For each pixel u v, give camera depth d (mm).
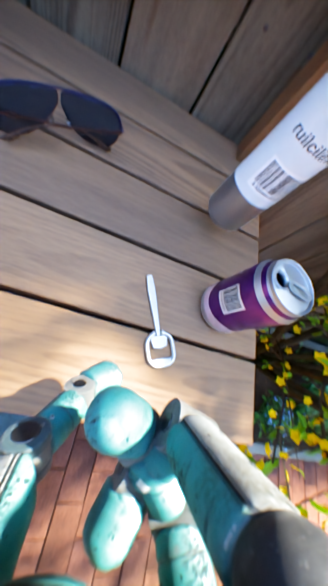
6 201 232
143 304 261
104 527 98
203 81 386
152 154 338
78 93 234
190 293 293
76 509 840
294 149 191
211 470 61
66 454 876
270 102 393
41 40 314
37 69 297
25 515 80
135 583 846
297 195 554
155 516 100
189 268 304
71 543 807
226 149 421
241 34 326
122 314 247
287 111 336
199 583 84
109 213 278
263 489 52
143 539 896
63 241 244
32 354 203
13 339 200
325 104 164
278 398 1277
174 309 276
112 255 263
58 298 225
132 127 337
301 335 1001
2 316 202
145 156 331
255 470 60
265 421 1263
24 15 315
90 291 240
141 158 326
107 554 94
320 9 291
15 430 105
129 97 354
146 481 97
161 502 97
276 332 859
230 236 355
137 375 235
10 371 193
